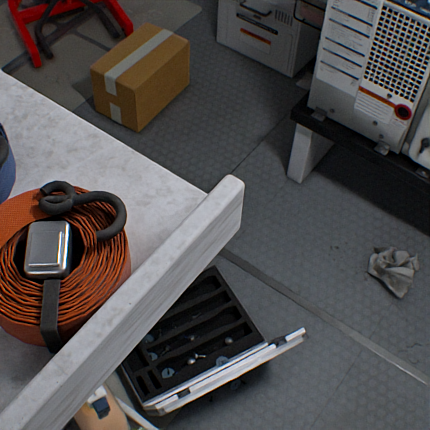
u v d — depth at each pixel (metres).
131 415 0.916
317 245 2.026
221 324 1.837
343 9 1.582
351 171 2.222
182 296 1.877
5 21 2.707
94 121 2.334
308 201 2.134
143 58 2.217
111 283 0.299
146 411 1.604
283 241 2.032
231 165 2.221
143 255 0.339
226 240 0.356
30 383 0.262
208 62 2.556
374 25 1.554
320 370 1.765
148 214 0.355
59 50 2.582
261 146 2.280
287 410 1.691
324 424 1.667
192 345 1.744
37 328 0.286
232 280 1.939
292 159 2.113
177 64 2.299
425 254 2.015
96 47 2.597
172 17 2.736
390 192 2.169
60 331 0.292
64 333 0.294
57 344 0.293
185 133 2.308
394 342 1.822
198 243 0.319
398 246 2.032
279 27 2.365
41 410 0.259
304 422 1.670
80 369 0.273
